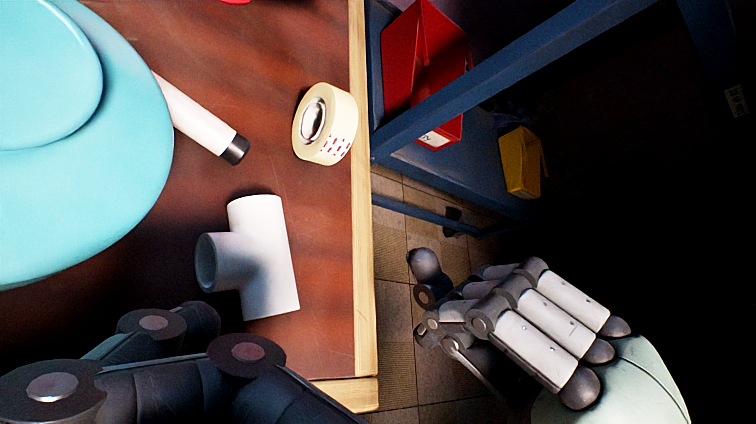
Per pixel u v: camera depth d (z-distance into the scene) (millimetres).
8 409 58
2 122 105
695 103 1428
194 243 224
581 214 2291
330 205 303
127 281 196
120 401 67
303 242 276
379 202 915
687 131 1606
